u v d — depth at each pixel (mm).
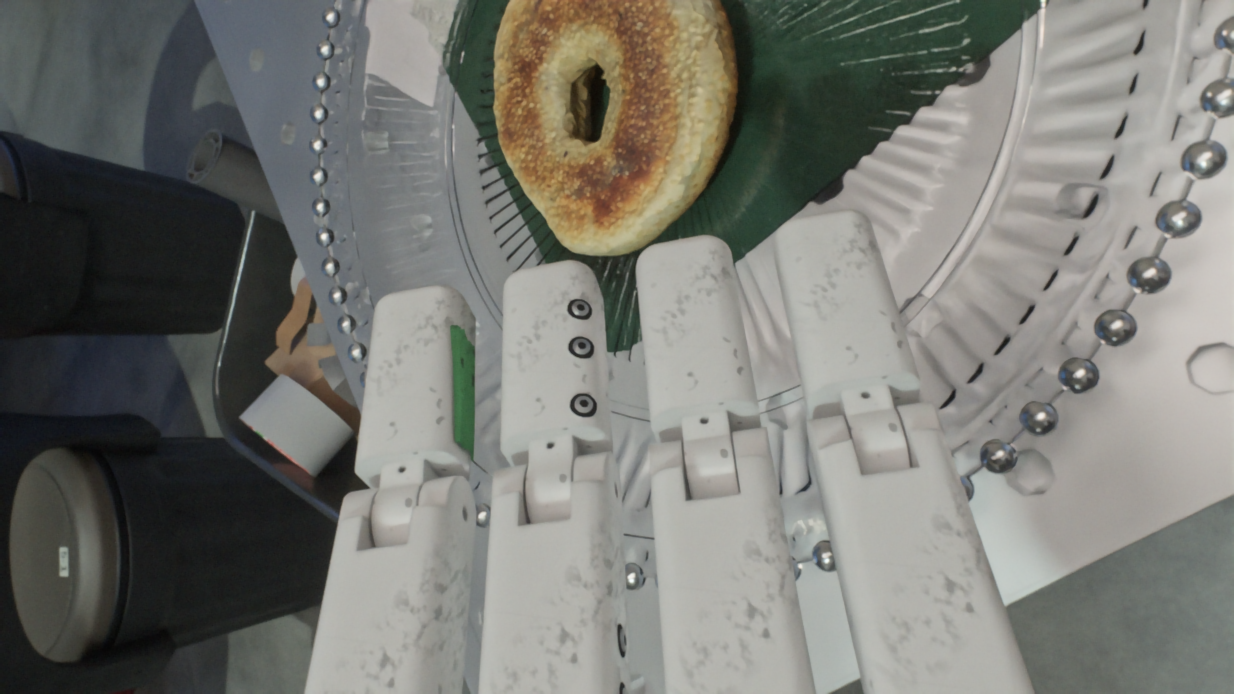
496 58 319
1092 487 234
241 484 1341
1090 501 234
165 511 1223
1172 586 828
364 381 351
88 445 1205
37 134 2276
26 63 2330
